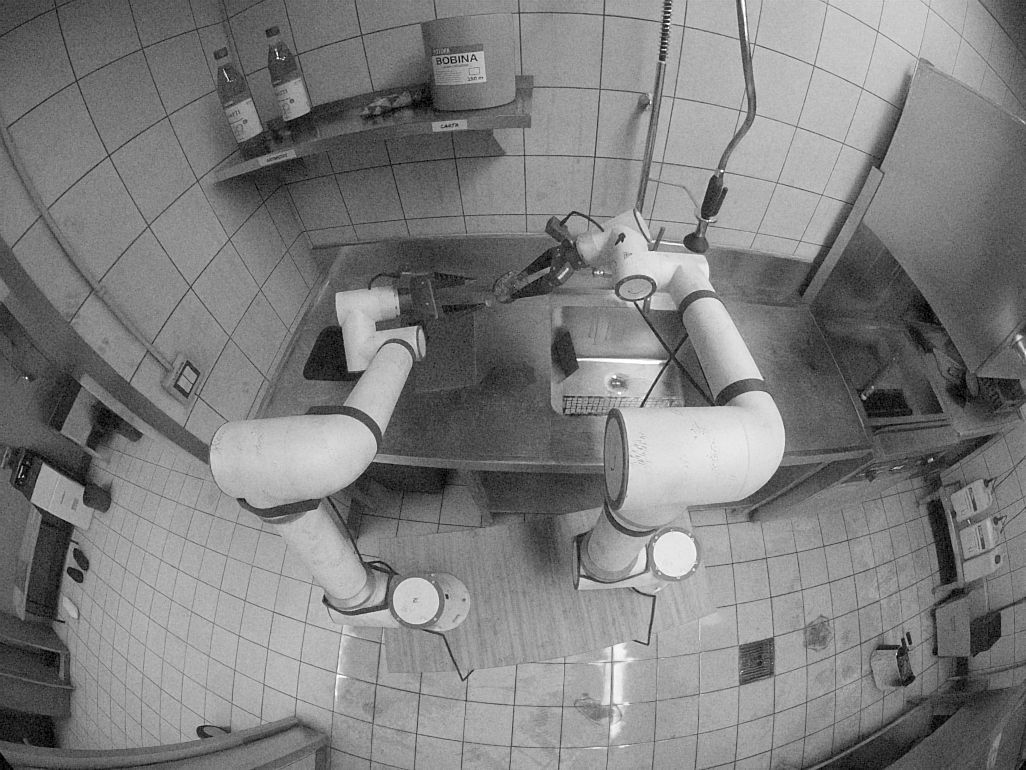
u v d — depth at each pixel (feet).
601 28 1.987
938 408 2.711
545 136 2.831
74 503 4.189
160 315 1.920
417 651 2.294
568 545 2.791
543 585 2.607
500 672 3.899
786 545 4.545
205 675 3.337
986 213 1.000
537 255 3.864
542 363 3.309
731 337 1.537
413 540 2.850
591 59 2.217
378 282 4.124
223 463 1.252
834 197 2.760
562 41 2.113
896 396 3.310
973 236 1.192
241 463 1.255
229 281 2.664
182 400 2.101
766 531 4.739
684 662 3.763
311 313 3.887
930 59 1.053
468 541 2.843
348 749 3.045
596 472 2.803
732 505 4.412
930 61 1.070
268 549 4.857
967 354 1.404
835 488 3.195
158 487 5.366
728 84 2.170
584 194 3.292
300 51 2.039
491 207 3.482
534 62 2.280
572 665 3.917
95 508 4.529
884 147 2.086
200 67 1.616
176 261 2.014
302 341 3.628
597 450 2.788
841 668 3.081
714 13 1.689
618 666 3.852
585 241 2.331
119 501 5.048
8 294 0.644
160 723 2.412
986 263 1.111
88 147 0.946
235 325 2.800
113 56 0.785
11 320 2.946
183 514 5.078
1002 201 0.805
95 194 1.134
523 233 3.692
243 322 2.909
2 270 0.547
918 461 2.643
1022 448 2.113
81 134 0.848
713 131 2.562
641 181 2.840
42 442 3.952
